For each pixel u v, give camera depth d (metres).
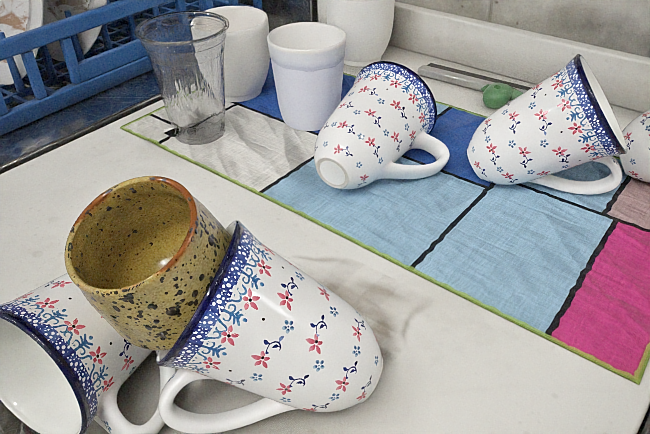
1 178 0.627
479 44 0.796
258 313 0.335
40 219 0.569
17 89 0.757
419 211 0.565
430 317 0.460
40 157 0.659
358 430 0.385
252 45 0.700
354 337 0.363
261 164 0.636
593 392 0.404
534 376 0.415
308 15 0.958
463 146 0.656
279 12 0.994
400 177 0.590
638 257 0.508
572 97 0.508
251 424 0.390
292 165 0.633
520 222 0.549
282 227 0.552
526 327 0.449
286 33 0.682
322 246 0.530
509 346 0.436
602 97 0.575
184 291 0.319
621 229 0.538
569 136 0.516
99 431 0.579
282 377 0.347
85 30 0.735
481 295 0.477
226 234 0.357
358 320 0.375
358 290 0.484
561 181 0.581
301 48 0.697
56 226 0.560
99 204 0.345
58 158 0.656
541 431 0.382
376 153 0.554
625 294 0.474
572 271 0.496
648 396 0.401
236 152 0.657
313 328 0.349
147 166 0.640
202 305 0.320
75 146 0.676
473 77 0.773
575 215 0.556
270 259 0.357
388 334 0.447
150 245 0.394
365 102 0.570
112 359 0.367
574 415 0.390
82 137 0.692
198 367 0.344
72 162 0.649
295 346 0.343
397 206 0.572
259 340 0.336
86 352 0.351
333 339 0.354
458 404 0.399
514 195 0.582
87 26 0.735
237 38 0.686
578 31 0.746
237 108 0.738
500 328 0.450
